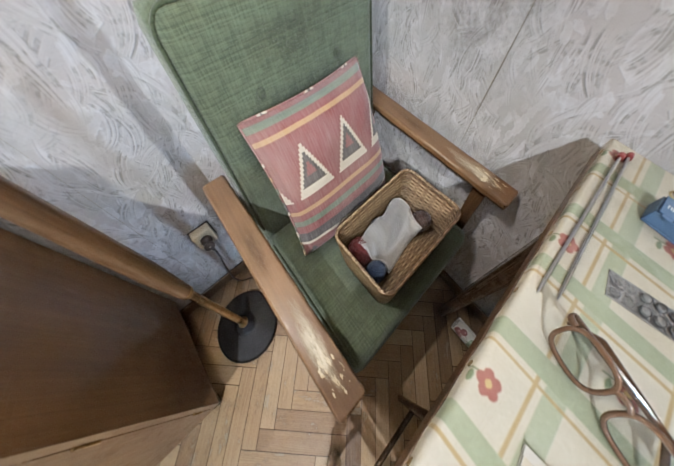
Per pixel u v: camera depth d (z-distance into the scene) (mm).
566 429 206
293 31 448
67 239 307
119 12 367
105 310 517
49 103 371
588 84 399
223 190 557
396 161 904
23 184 403
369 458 780
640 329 245
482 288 681
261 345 893
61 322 409
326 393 369
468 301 771
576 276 268
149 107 464
